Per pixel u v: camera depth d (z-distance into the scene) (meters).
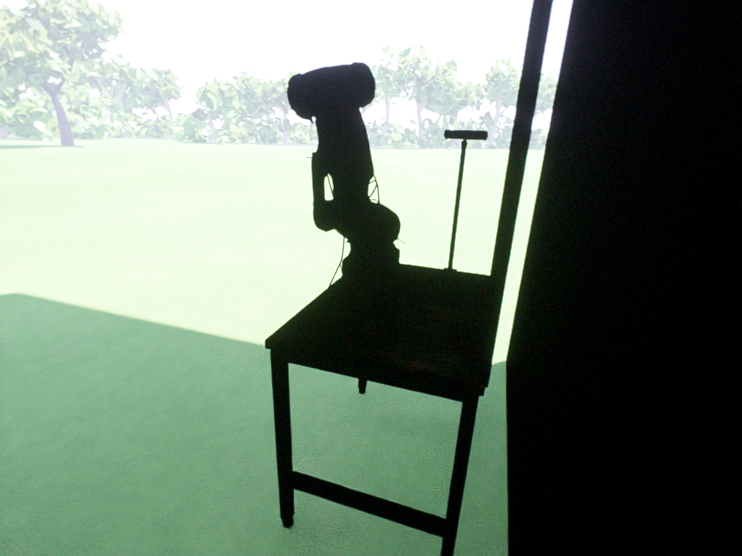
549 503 0.890
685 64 0.521
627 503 0.501
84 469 1.542
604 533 0.559
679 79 0.533
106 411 1.859
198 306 2.994
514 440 1.594
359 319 1.063
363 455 1.660
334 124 0.878
